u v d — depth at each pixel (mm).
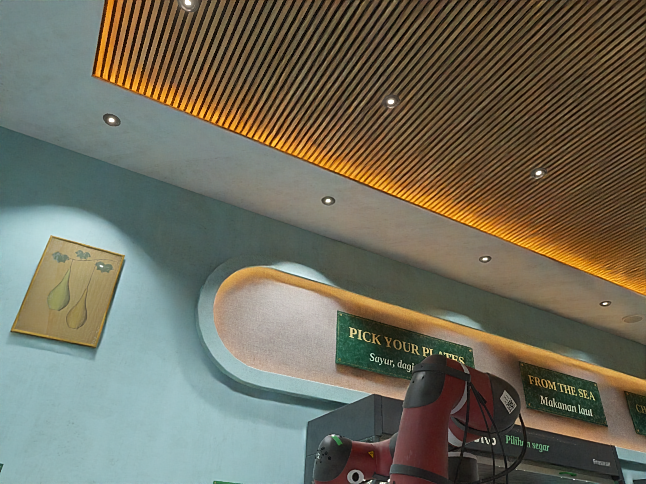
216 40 2600
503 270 4297
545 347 4561
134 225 3222
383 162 3329
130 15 2524
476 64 2674
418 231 3859
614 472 3152
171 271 3197
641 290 4625
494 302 4605
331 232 3924
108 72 2817
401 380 3671
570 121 2956
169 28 2555
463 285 4507
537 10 2407
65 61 2672
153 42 2628
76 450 2505
